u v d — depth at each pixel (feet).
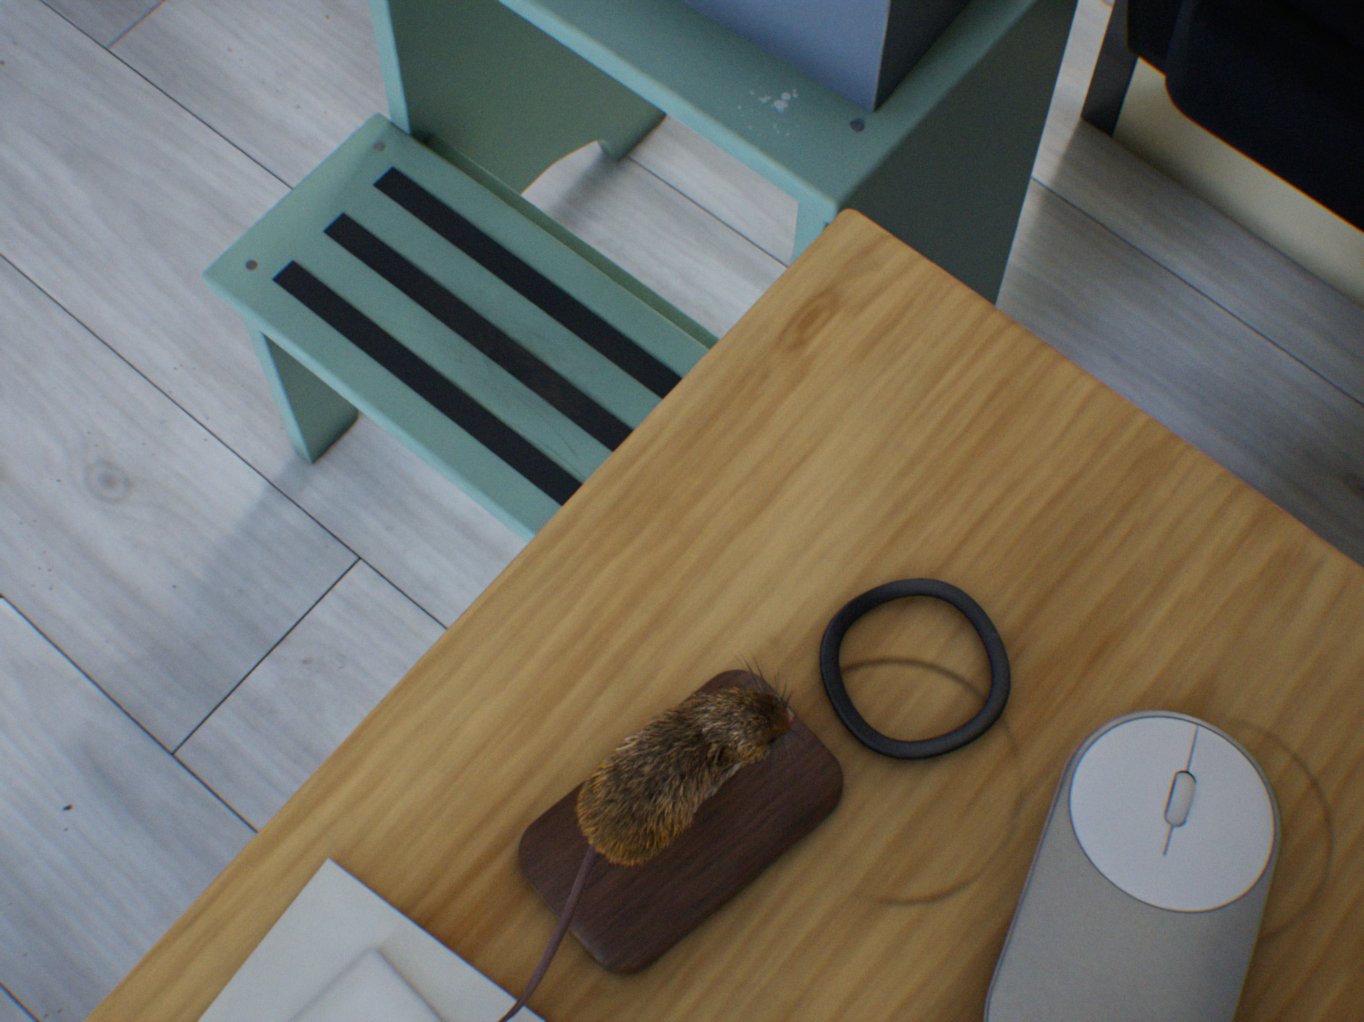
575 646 1.543
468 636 1.546
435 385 3.641
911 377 1.647
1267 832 1.428
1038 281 4.682
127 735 4.183
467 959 1.436
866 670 1.535
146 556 4.366
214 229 4.743
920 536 1.584
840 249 1.702
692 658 1.539
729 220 4.752
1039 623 1.552
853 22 2.812
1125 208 4.775
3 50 4.994
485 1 3.801
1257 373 4.576
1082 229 4.747
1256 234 4.731
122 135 4.869
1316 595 1.562
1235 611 1.556
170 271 4.691
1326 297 4.670
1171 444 1.621
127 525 4.399
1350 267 4.567
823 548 1.579
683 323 3.770
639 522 1.589
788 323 1.669
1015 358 1.656
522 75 4.123
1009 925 1.447
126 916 4.011
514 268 3.751
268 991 1.417
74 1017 3.917
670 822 1.306
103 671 4.246
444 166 3.857
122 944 3.985
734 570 1.571
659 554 1.577
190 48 4.988
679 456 1.615
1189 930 1.374
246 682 4.238
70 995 3.937
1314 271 4.677
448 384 3.642
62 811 4.108
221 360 4.583
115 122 4.887
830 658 1.520
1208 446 4.492
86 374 4.568
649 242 4.724
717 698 1.304
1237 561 1.575
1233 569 1.572
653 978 1.430
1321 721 1.516
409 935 1.437
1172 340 4.613
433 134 3.969
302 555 4.368
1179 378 4.569
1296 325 4.635
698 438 1.622
